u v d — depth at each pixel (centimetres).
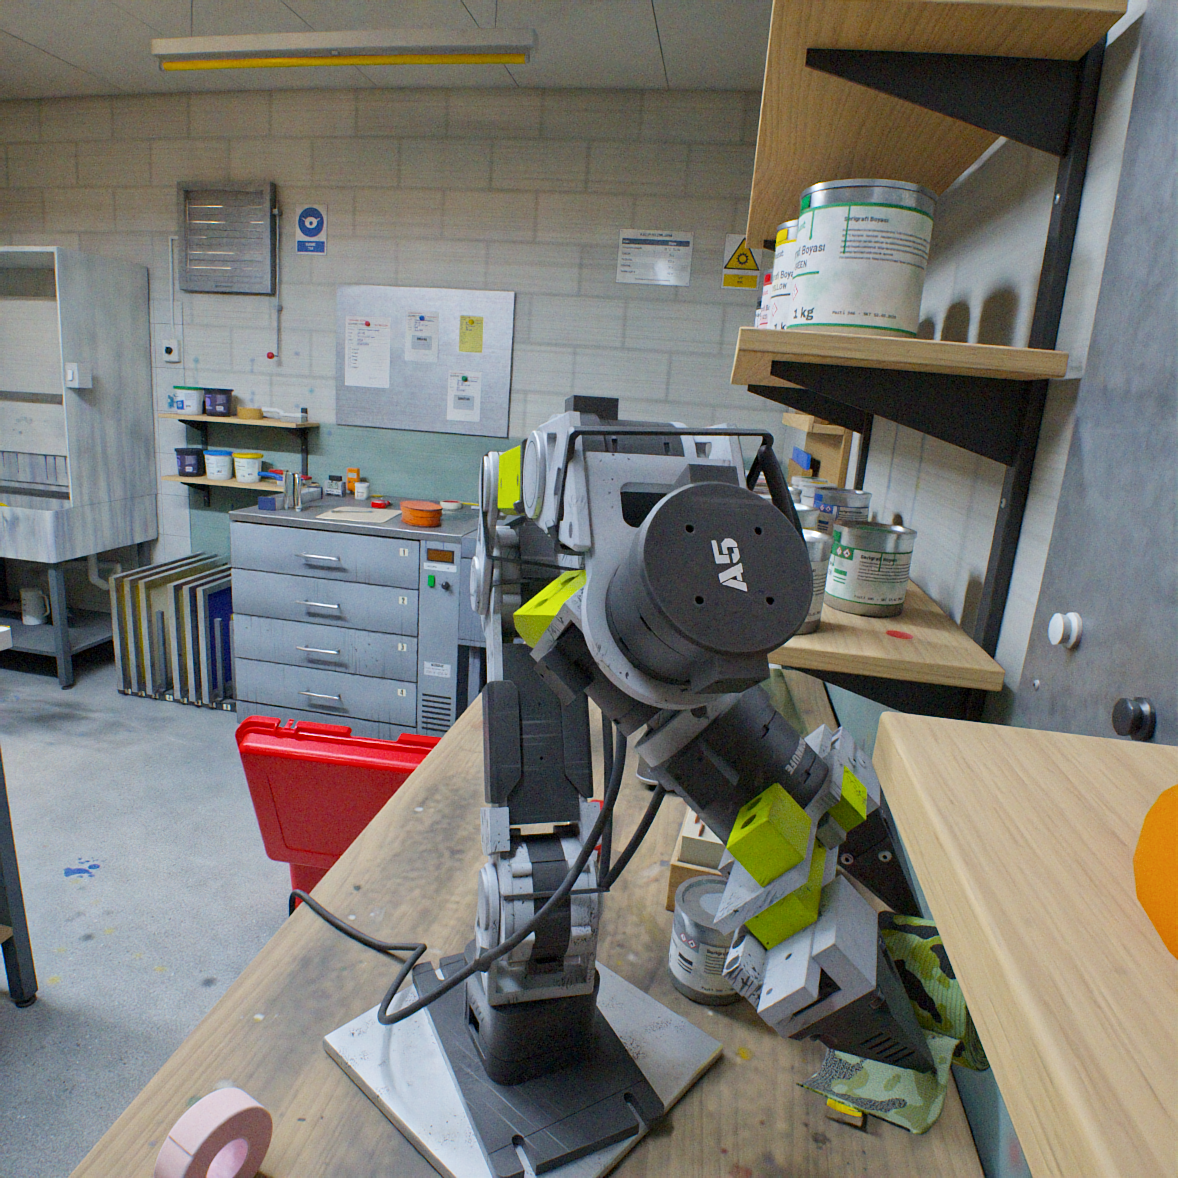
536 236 315.7
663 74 280.7
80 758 276.0
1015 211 71.3
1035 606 58.7
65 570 392.0
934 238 101.7
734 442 33.0
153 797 255.3
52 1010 165.6
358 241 328.6
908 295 62.2
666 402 322.0
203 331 349.9
